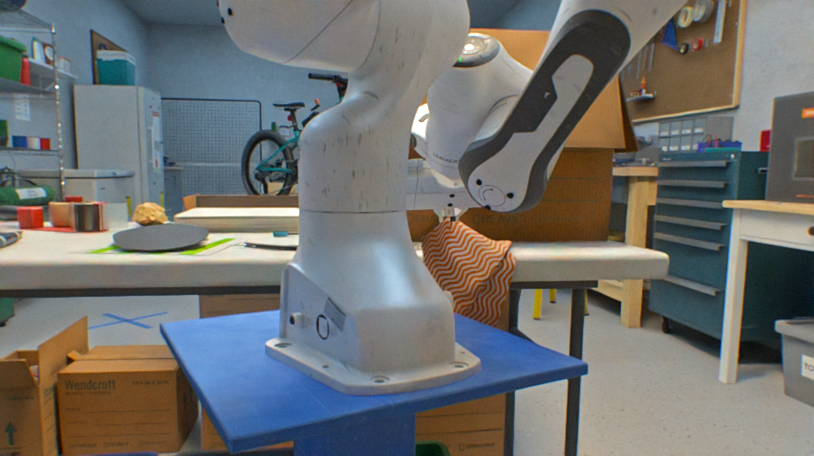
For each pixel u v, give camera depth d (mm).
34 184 3864
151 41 7915
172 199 6777
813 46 2726
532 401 2249
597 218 1119
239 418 429
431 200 864
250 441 405
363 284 520
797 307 2664
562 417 2105
